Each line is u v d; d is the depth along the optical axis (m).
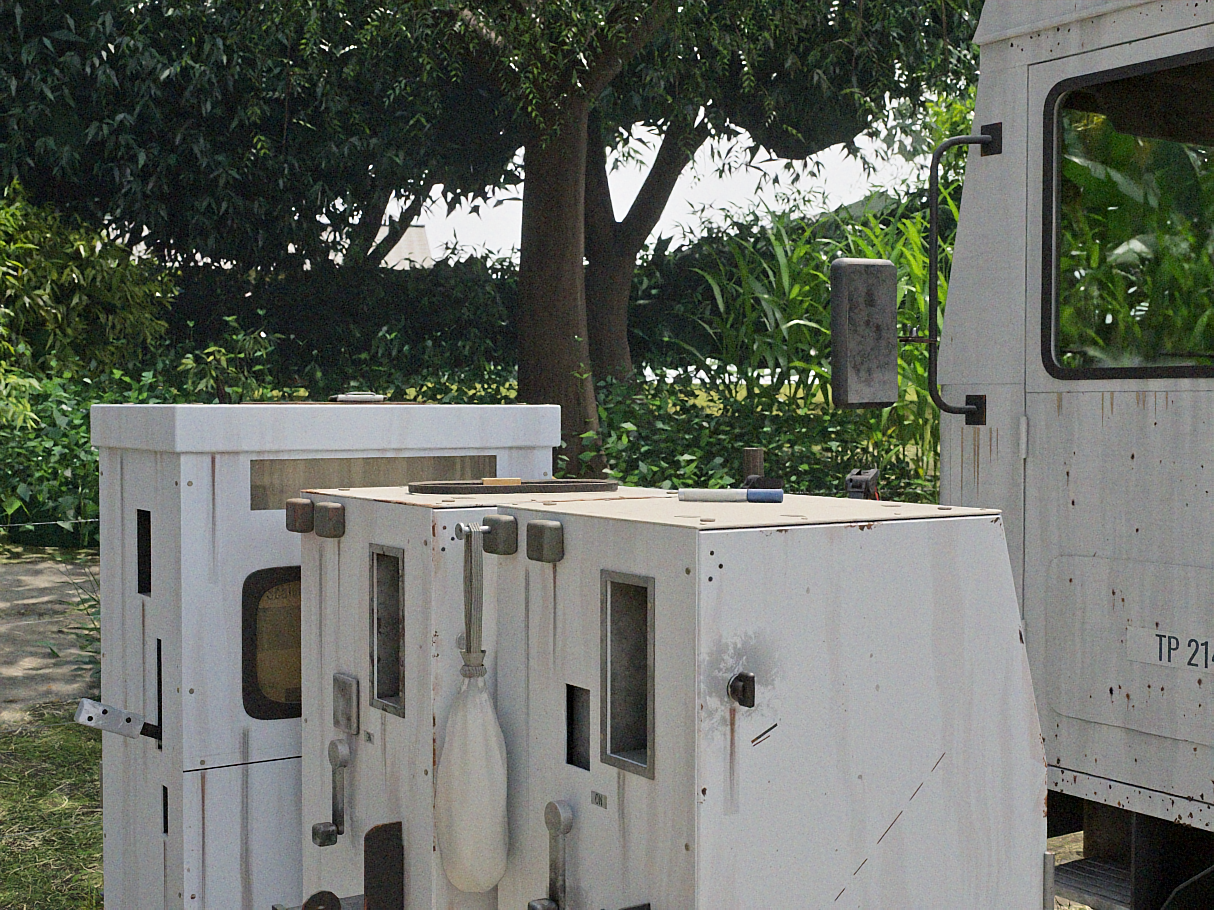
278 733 2.489
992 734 1.955
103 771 2.768
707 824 1.714
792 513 1.895
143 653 2.562
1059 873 3.512
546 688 1.967
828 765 1.808
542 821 1.981
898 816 1.870
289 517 2.373
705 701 1.708
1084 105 3.778
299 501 2.354
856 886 1.837
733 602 1.725
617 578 1.824
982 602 1.939
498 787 1.980
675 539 1.732
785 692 1.769
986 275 3.576
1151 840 3.290
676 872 1.741
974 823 1.942
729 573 1.721
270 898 2.489
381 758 2.186
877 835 1.853
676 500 2.151
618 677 1.859
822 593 1.796
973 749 1.937
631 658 1.869
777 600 1.759
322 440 2.503
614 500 2.150
